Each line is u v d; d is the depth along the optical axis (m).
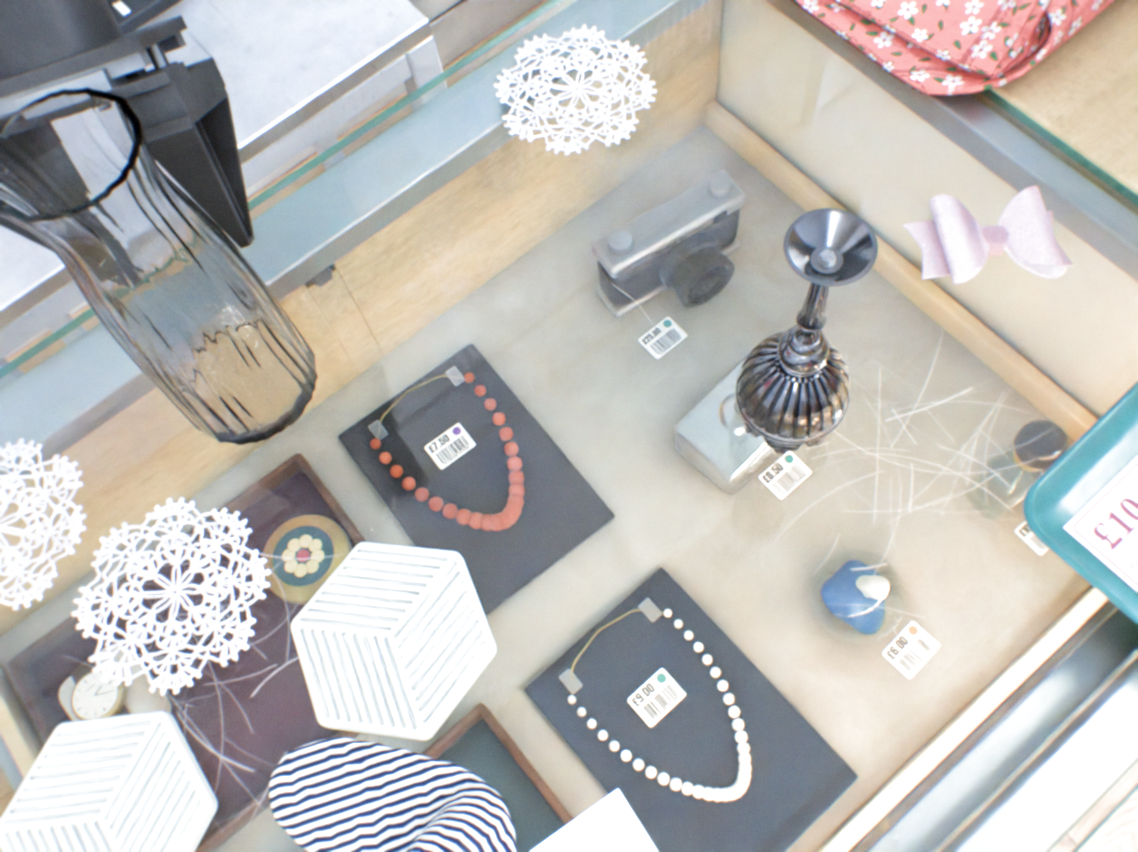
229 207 0.471
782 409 0.482
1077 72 0.615
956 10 0.620
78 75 0.409
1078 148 0.593
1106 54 0.618
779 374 0.477
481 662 0.485
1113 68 0.613
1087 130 0.596
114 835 0.466
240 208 0.500
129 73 0.427
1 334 0.649
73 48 0.410
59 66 0.401
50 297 0.655
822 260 0.395
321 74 0.691
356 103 0.717
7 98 0.411
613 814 0.461
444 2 1.653
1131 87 0.606
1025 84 0.614
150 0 0.722
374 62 0.699
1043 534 0.480
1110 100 0.604
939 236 0.556
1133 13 0.630
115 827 0.467
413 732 0.473
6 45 0.401
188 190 0.454
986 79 0.608
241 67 0.701
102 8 0.422
